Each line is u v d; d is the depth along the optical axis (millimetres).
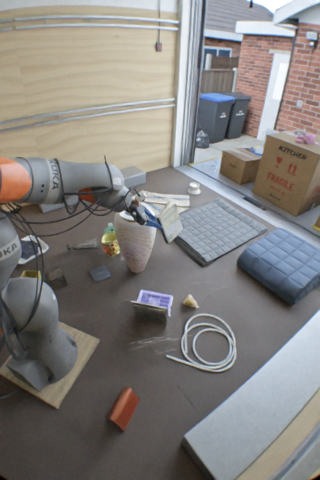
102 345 1044
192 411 848
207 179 2328
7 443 722
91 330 1098
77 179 714
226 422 738
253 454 660
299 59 3235
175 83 2075
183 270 1401
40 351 807
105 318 1149
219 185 2237
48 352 834
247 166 2156
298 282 1193
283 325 1132
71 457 715
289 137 1813
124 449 746
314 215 1890
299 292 1168
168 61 1936
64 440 755
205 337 1085
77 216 1801
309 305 1220
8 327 682
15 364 799
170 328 1117
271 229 1728
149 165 2405
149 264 1433
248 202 2012
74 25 1410
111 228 1654
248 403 783
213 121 5462
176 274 1376
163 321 1116
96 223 1738
